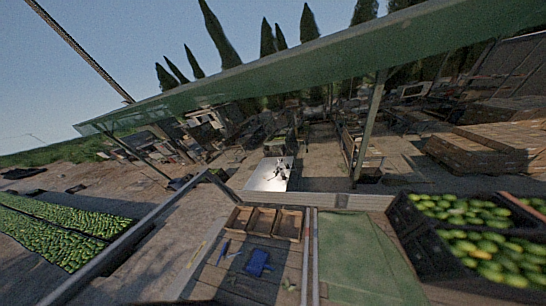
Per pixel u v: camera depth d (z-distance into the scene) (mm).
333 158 4101
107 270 2348
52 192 7064
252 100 11357
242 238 1626
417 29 997
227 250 1538
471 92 3916
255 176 2911
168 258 2419
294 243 1444
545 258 710
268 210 1821
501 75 3732
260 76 1454
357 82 9126
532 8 834
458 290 922
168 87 11870
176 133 11193
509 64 4502
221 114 7552
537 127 3073
